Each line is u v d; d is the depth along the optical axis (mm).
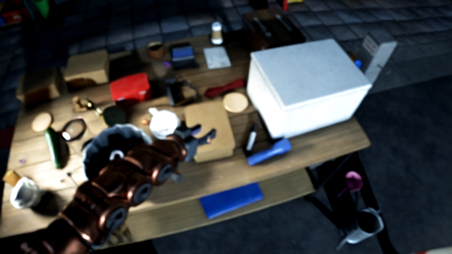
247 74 1185
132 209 833
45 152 942
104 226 403
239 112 1064
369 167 1773
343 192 1596
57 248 341
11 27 2803
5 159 1749
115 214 418
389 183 1699
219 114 945
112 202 410
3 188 1615
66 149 953
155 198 858
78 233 373
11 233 754
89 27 2698
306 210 1605
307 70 899
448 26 2978
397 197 1637
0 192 1596
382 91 2199
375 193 1660
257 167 929
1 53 2502
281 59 927
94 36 2595
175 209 1408
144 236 1317
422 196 1633
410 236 1477
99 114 964
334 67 913
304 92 840
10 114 2004
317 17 2839
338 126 1033
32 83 1036
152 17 2768
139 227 1343
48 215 802
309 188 1484
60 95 1111
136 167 486
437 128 1977
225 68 1205
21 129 1001
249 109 1073
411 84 2271
